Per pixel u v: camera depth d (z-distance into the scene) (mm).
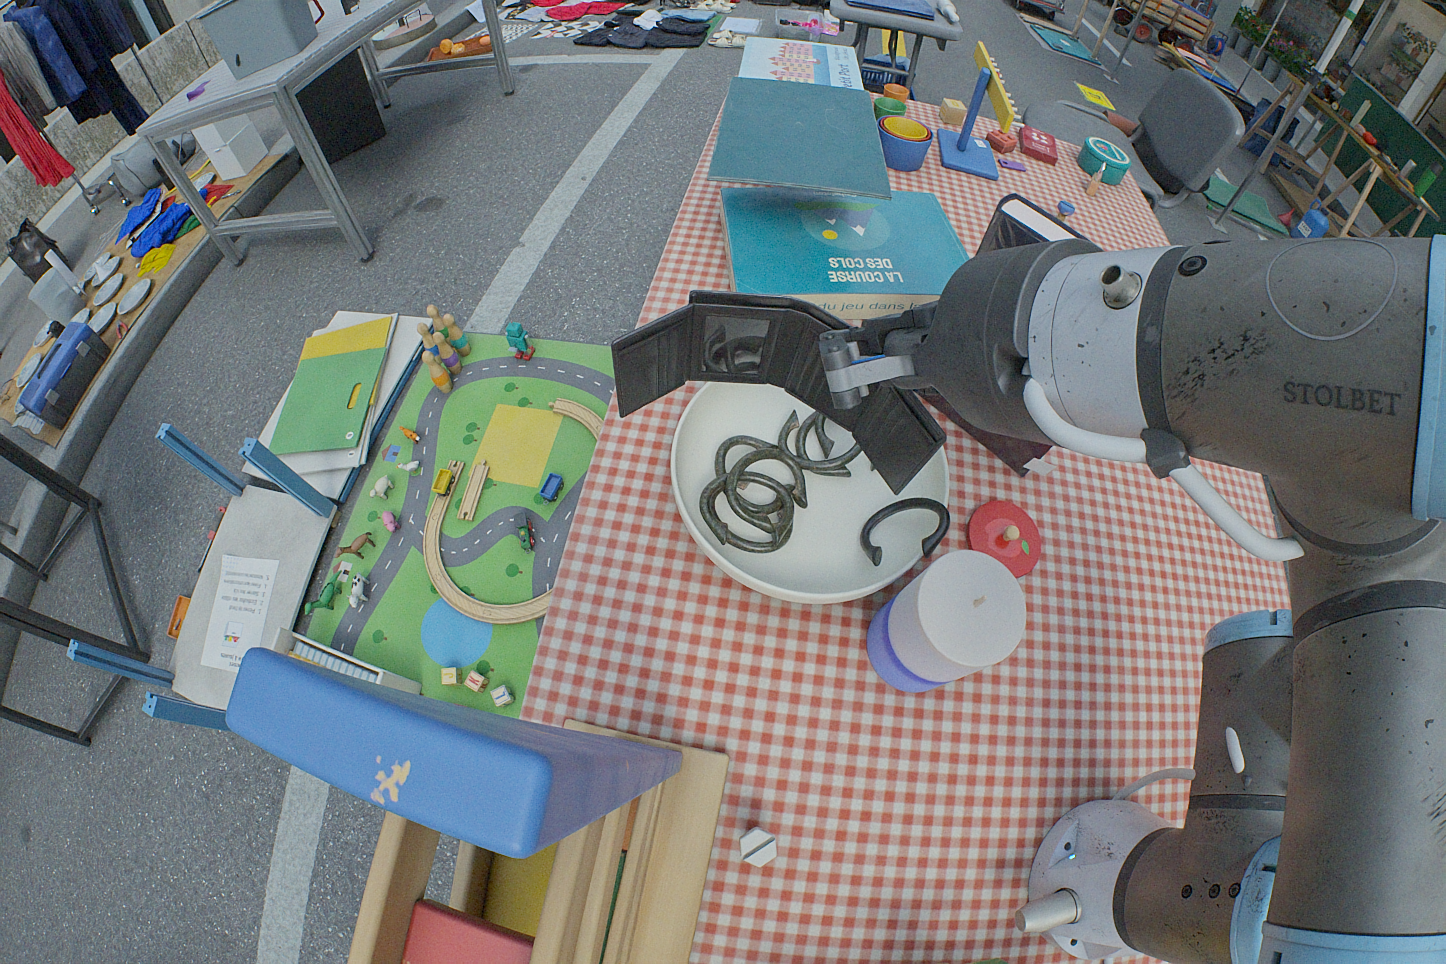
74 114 1514
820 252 549
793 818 352
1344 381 69
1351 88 1861
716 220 628
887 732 379
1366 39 1546
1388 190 1801
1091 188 706
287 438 1254
